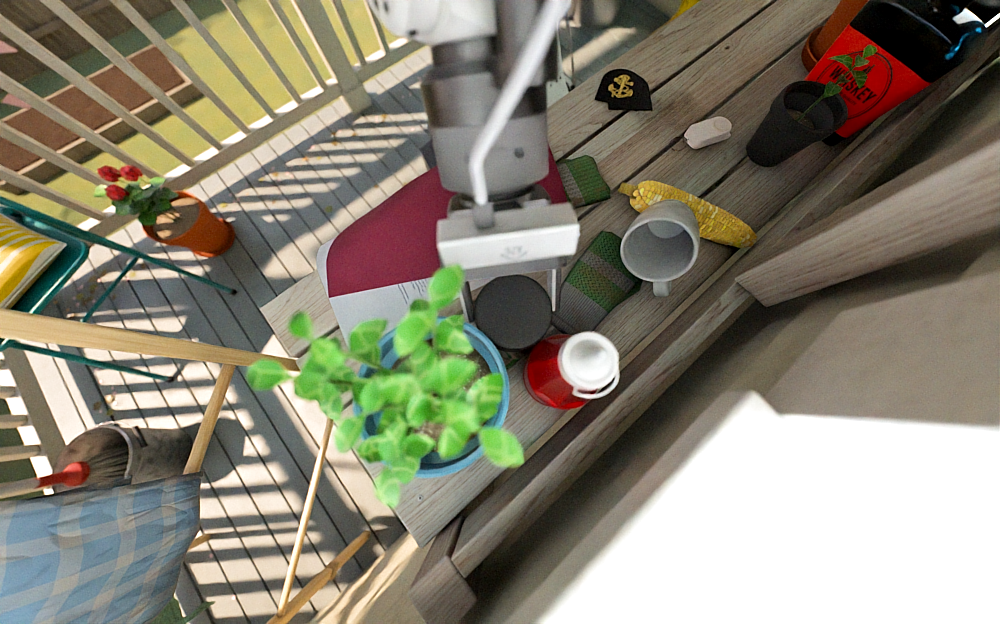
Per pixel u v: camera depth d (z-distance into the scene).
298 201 1.459
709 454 0.173
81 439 0.983
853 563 0.159
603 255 0.427
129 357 1.264
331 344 0.146
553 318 0.403
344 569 1.069
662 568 0.159
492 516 0.282
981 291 0.149
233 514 1.113
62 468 0.961
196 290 1.341
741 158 0.488
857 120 0.450
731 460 0.172
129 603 0.346
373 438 0.196
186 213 1.249
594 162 0.469
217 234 1.320
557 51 0.166
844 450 0.159
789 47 0.552
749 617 0.153
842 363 0.178
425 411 0.169
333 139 1.554
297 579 1.064
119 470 1.006
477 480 0.366
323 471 1.150
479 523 0.295
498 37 0.163
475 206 0.179
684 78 0.532
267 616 1.034
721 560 0.160
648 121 0.508
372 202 1.457
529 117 0.199
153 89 1.093
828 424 0.157
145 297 1.333
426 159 1.316
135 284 1.349
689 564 0.159
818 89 0.424
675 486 0.169
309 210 1.446
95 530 0.317
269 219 1.434
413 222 0.456
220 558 1.078
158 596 0.377
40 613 0.279
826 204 0.363
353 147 1.542
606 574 0.158
